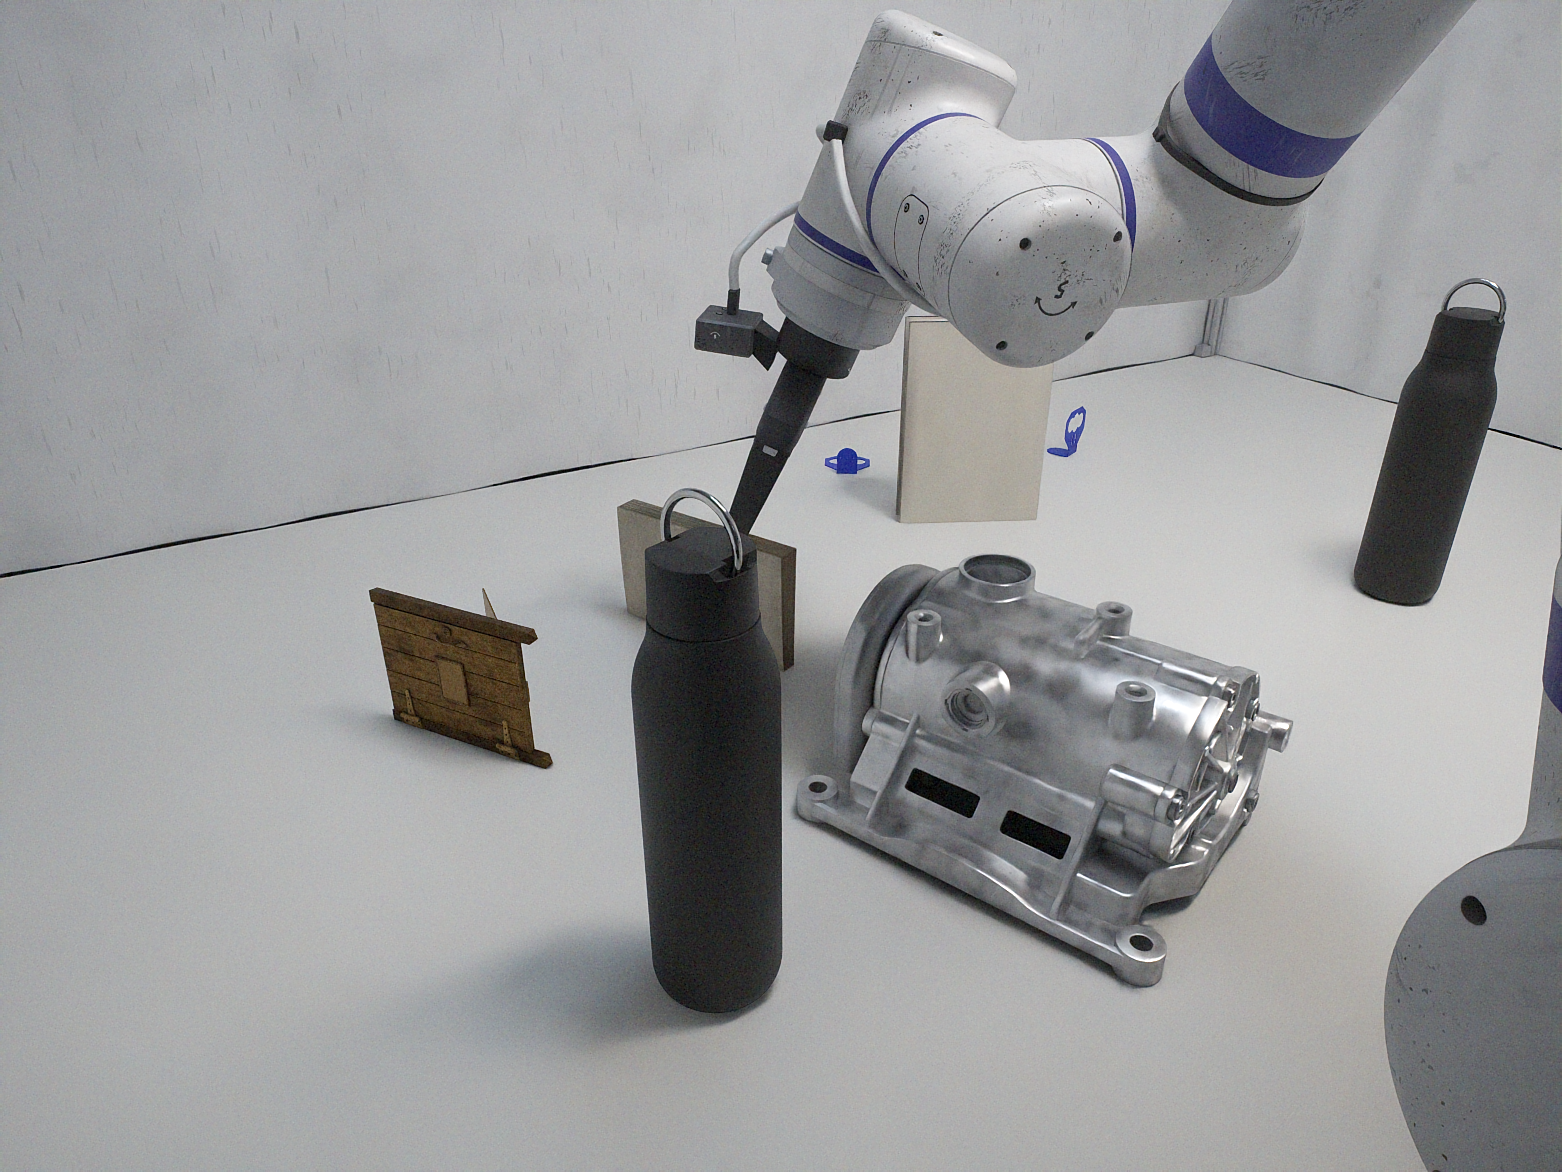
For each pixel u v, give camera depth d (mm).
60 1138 508
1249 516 1170
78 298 990
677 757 491
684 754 489
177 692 856
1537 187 1321
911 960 605
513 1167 494
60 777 757
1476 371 889
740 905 533
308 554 1087
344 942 618
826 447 1372
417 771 763
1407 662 895
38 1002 580
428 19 1037
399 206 1088
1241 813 678
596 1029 563
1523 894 283
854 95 671
